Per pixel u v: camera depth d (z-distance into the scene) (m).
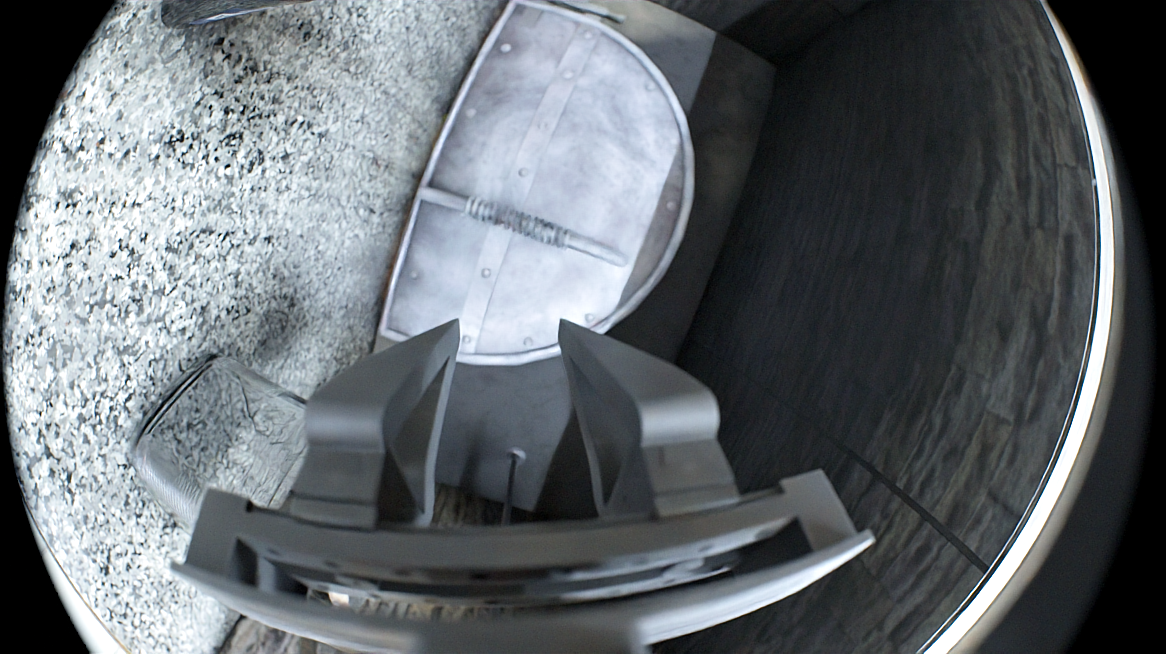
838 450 0.234
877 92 0.240
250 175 0.168
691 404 0.079
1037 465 0.068
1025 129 0.072
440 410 0.114
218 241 0.160
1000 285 0.117
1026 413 0.086
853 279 0.267
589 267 0.544
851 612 0.152
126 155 0.052
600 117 0.485
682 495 0.069
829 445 0.245
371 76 0.250
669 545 0.060
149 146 0.067
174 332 0.135
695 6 0.412
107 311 0.069
